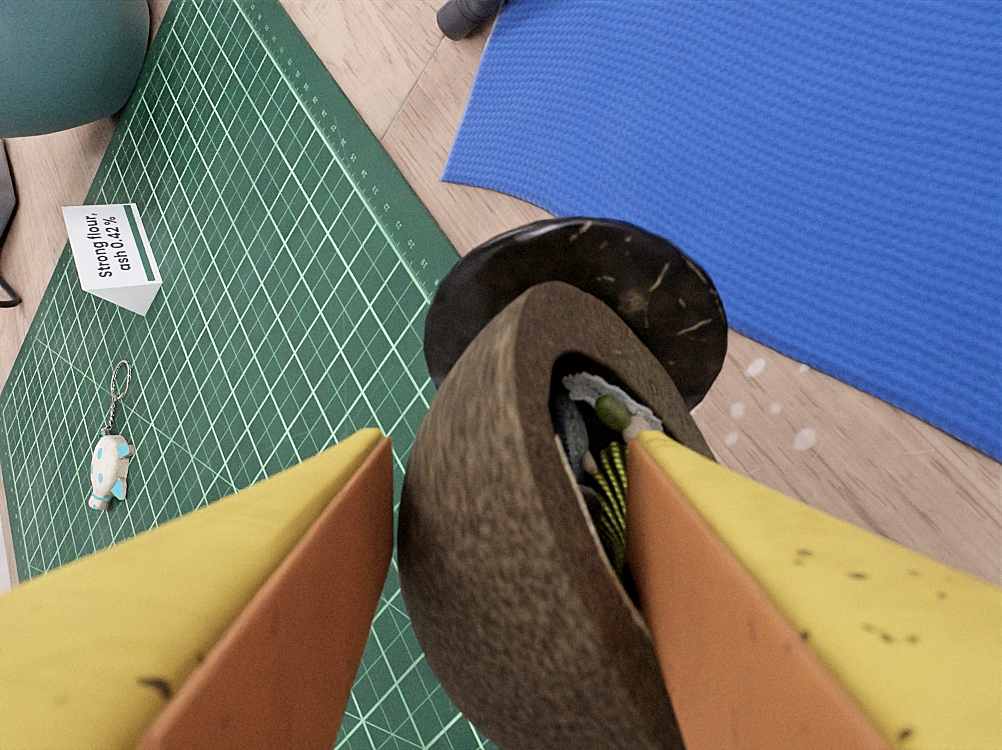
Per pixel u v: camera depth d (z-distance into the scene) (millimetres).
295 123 400
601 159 266
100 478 485
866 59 209
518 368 94
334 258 362
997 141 186
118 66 529
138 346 498
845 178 209
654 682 86
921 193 196
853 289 204
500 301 138
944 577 54
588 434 132
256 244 412
